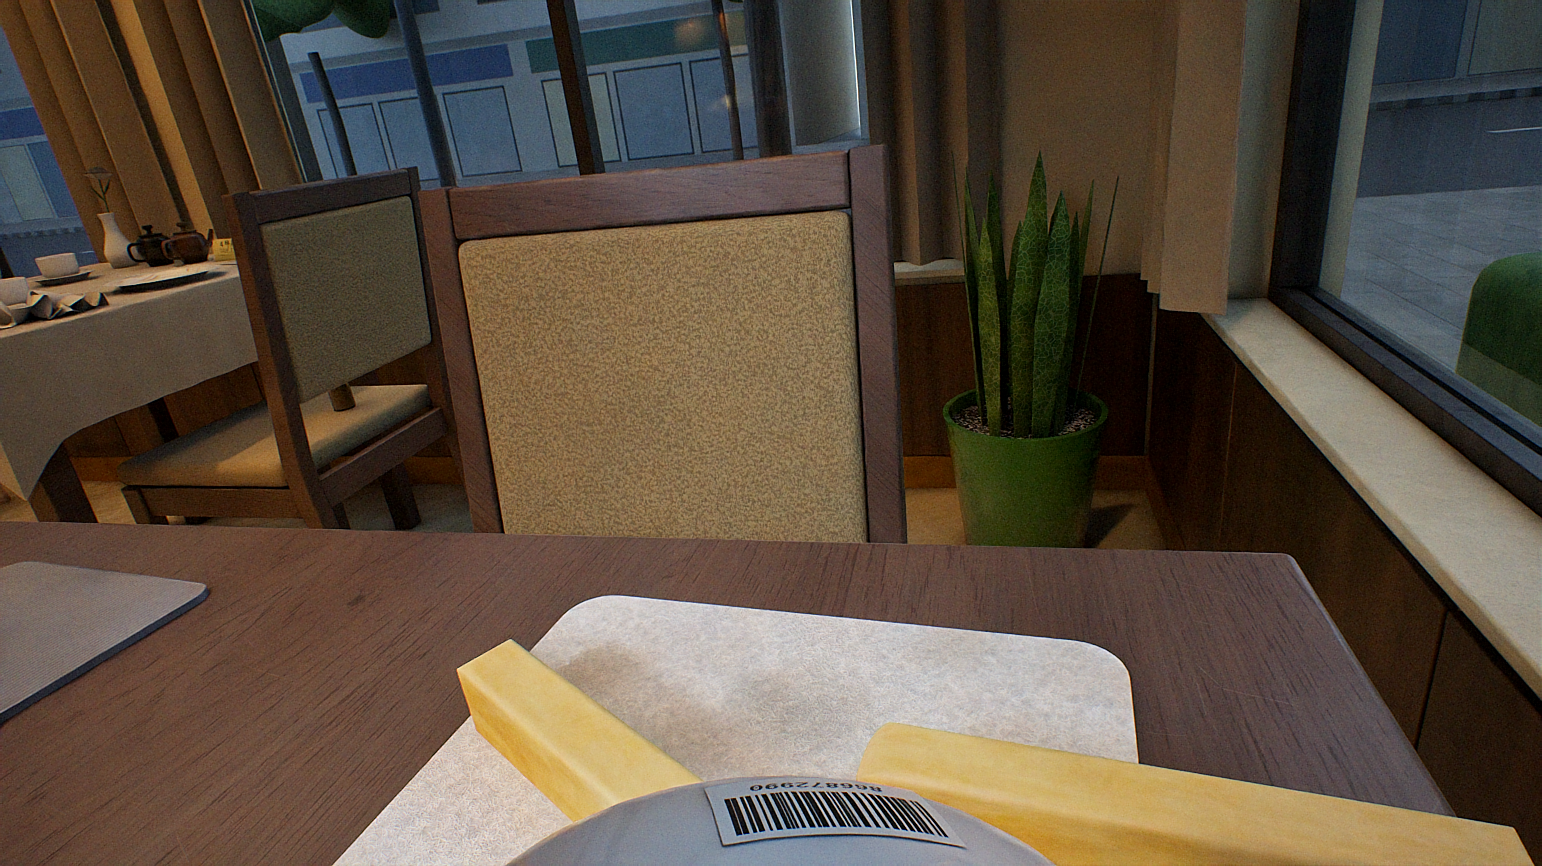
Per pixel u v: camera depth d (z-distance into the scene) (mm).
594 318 744
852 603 360
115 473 2731
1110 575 359
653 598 381
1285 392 980
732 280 708
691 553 416
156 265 1940
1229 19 1082
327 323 1435
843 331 698
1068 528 1597
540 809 267
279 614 403
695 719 299
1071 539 1616
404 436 1680
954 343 1911
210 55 2021
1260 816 202
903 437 2032
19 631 407
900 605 355
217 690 350
